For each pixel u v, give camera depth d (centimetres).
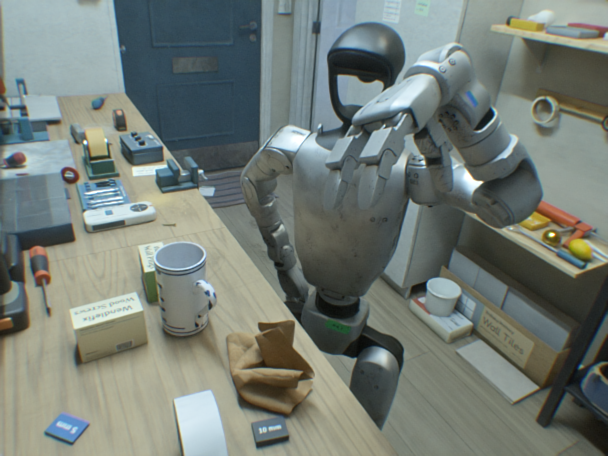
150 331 78.2
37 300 83.4
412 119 45.7
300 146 84.1
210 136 331.4
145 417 63.8
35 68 189.3
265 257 252.1
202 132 327.7
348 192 79.0
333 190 48.4
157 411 64.8
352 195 78.9
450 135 55.4
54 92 196.6
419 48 180.7
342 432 63.5
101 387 67.8
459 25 162.5
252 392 66.1
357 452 61.1
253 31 310.4
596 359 166.3
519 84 178.8
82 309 71.6
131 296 74.9
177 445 60.5
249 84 326.9
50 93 196.1
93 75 200.4
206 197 308.8
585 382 151.6
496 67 180.3
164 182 122.6
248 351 69.5
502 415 171.0
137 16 274.5
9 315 74.4
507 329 190.8
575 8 155.2
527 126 179.2
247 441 61.6
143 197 120.2
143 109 301.5
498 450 158.4
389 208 78.6
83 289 86.8
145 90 296.5
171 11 281.6
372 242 82.3
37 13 181.0
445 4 165.4
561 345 174.5
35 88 192.7
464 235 219.1
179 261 78.4
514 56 178.3
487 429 165.4
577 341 148.6
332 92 75.0
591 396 149.7
